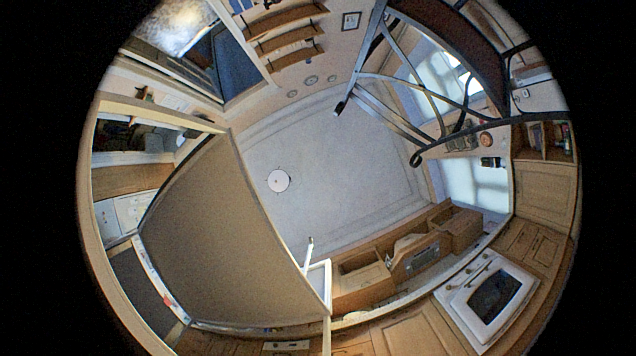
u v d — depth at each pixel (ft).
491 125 0.841
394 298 4.467
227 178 2.195
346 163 9.930
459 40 0.520
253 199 2.140
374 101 1.800
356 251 6.894
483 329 0.800
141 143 6.507
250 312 2.683
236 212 2.284
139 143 6.477
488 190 4.902
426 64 5.025
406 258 4.810
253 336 2.658
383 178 10.094
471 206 6.525
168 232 2.371
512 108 1.703
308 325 4.446
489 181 4.690
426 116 7.642
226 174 2.184
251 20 1.992
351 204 10.351
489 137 3.232
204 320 2.873
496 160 3.499
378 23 0.691
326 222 10.533
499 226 2.326
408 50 4.630
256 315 2.696
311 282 4.126
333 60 5.789
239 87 8.872
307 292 2.406
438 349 1.123
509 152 1.934
